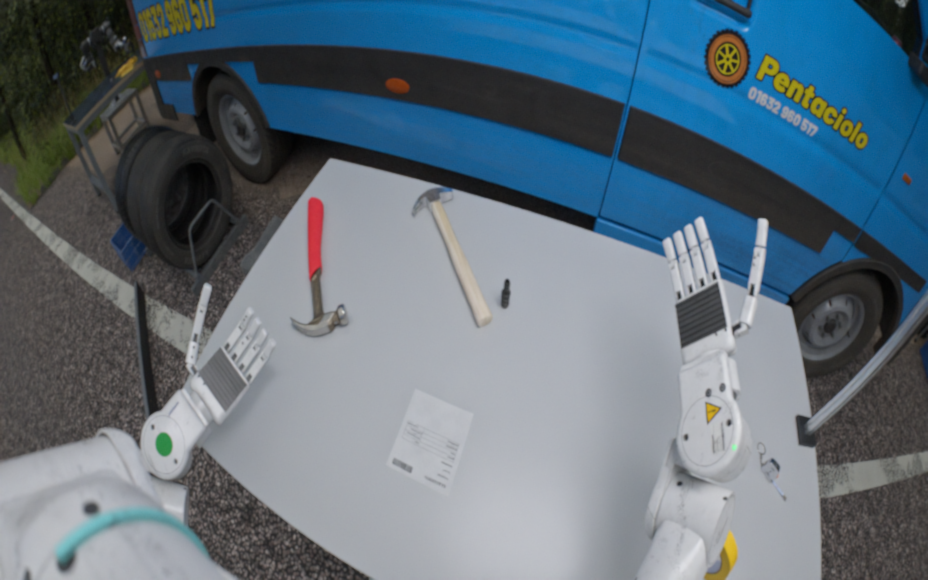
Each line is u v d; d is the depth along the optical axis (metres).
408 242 0.805
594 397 0.611
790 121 0.802
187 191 1.865
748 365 0.634
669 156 1.072
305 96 1.498
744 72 0.803
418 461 0.545
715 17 0.760
